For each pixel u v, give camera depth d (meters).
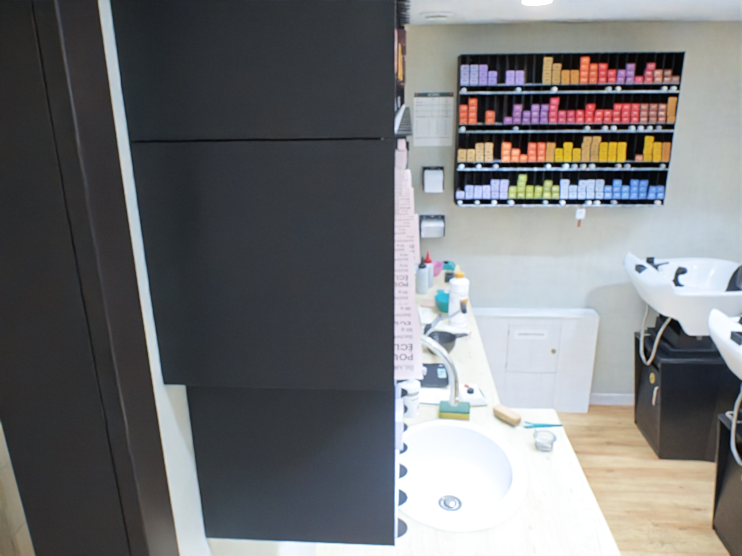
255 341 0.430
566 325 3.239
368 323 0.419
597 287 3.269
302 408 0.492
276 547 0.852
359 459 0.504
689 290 2.590
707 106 2.923
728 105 2.915
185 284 0.420
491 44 2.904
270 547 0.814
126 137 0.387
